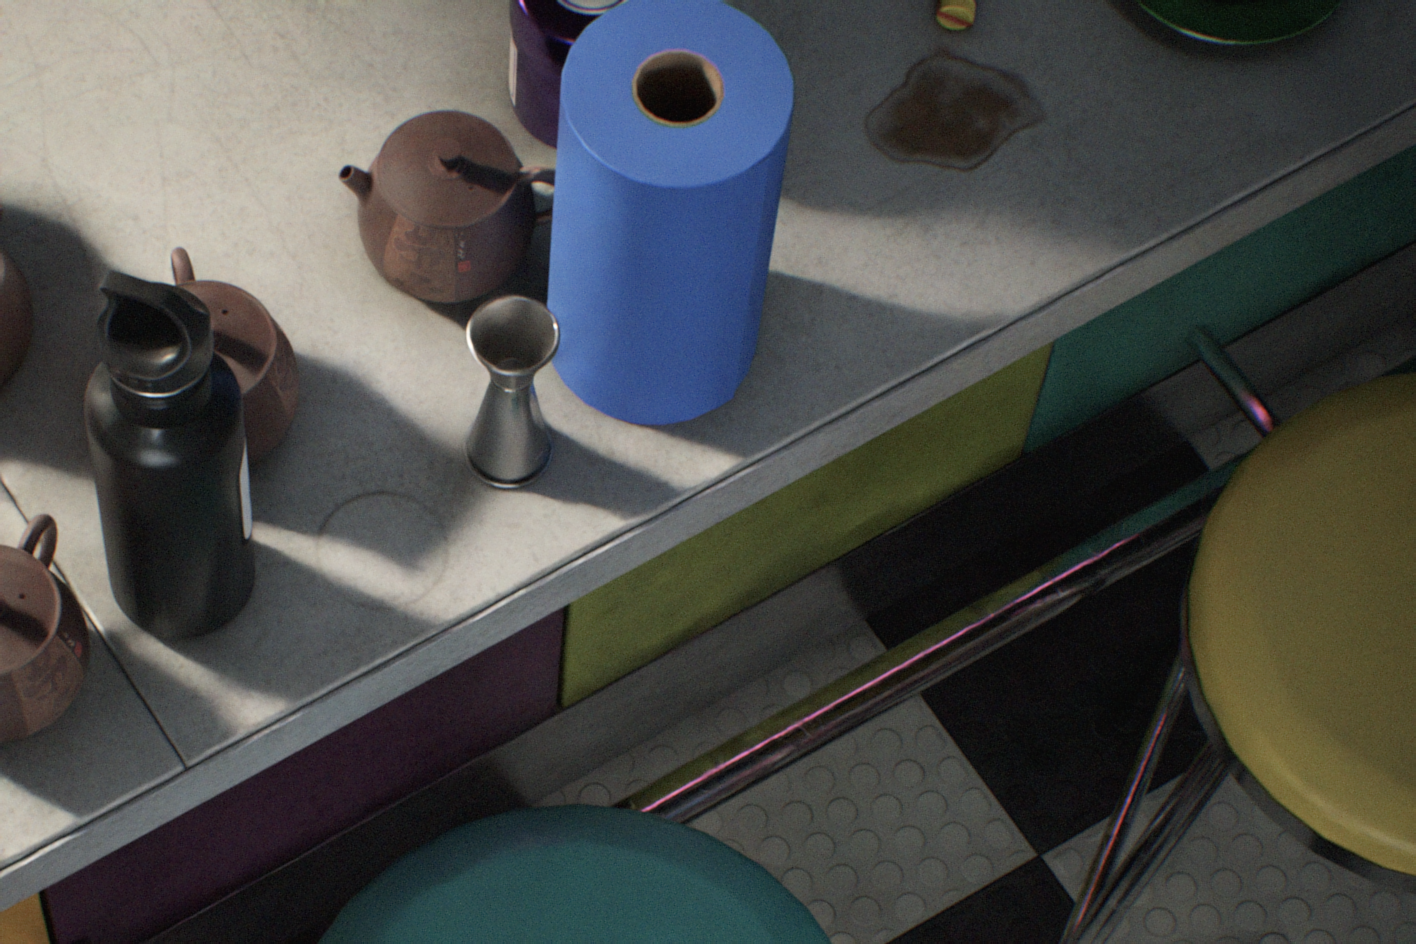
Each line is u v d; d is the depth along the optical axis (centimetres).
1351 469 237.1
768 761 277.2
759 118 188.5
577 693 285.3
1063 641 305.5
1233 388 291.6
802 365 209.4
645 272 194.1
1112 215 213.7
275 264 211.3
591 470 206.5
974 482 295.3
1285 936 295.6
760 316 206.2
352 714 204.1
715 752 277.3
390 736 272.4
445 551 204.3
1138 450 308.8
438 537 204.6
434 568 203.9
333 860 285.4
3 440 206.4
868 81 217.0
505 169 204.9
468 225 203.5
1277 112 216.7
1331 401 240.1
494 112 215.6
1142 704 294.3
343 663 201.5
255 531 204.5
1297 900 296.9
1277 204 217.2
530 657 274.7
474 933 223.3
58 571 203.4
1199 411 309.2
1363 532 235.3
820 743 278.7
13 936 264.6
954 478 291.8
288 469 206.1
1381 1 220.0
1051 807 299.6
